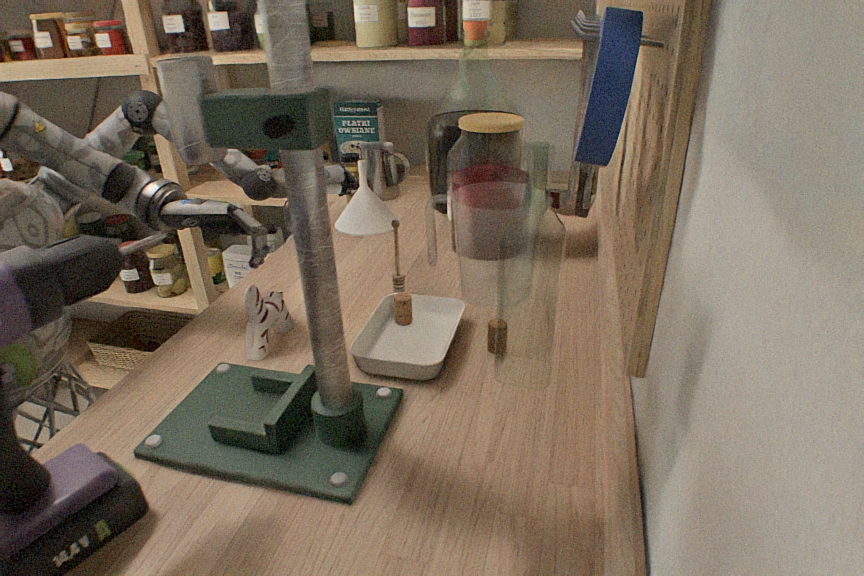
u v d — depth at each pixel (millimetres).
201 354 659
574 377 597
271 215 1805
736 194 233
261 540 424
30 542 369
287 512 448
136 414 562
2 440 349
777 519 158
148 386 605
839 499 125
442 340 664
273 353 657
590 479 468
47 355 762
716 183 268
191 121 383
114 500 415
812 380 146
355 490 455
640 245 414
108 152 850
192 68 369
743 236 219
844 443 126
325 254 419
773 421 170
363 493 464
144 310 2179
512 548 411
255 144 379
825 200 148
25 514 373
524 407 556
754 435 185
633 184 498
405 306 682
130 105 828
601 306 697
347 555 410
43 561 374
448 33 1209
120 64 1271
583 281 797
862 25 132
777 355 173
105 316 2260
